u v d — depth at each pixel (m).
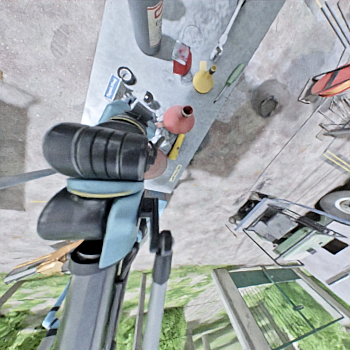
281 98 1.211
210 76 0.368
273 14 0.371
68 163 0.082
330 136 1.610
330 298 3.197
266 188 1.855
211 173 1.484
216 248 2.447
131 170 0.097
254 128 1.309
